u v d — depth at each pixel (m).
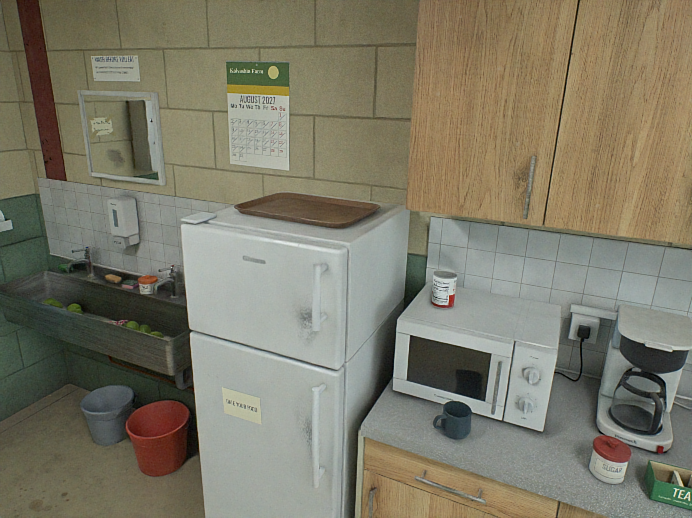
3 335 2.696
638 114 1.165
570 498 1.201
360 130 1.814
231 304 1.466
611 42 1.148
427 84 1.353
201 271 1.481
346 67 1.770
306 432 1.481
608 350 1.509
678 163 1.158
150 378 2.759
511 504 1.312
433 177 1.419
